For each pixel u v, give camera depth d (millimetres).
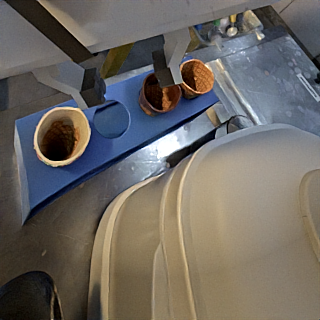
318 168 213
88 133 337
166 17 126
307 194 177
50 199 394
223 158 201
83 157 349
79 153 324
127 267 273
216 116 588
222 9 128
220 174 190
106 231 340
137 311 247
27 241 373
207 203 181
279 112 616
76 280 372
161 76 158
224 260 165
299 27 2196
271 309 159
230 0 125
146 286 233
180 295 185
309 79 727
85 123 345
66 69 160
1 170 398
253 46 728
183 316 183
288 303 161
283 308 160
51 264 371
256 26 873
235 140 229
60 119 356
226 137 233
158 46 1782
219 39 735
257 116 586
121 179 442
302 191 180
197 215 182
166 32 133
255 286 160
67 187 408
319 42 2083
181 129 535
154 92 460
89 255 384
